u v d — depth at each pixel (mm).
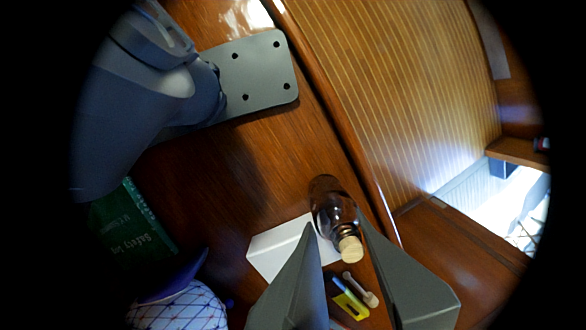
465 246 737
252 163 172
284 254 166
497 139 1179
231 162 170
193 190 175
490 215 1485
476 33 901
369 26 880
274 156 172
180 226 188
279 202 188
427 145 1147
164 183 170
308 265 91
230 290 228
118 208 157
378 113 1050
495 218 1520
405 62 960
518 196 1482
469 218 908
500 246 642
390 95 1020
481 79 1019
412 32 899
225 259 208
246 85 140
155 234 171
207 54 128
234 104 144
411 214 1171
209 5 121
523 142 951
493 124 1147
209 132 159
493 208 1458
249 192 182
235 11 127
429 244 890
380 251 71
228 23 130
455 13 853
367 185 171
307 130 167
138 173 163
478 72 1001
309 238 106
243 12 128
